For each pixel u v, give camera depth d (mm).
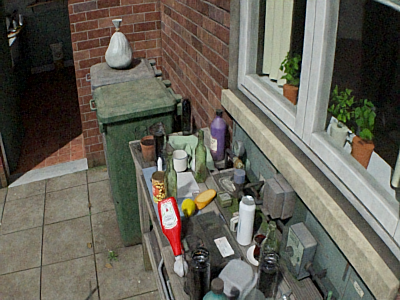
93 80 2602
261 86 1592
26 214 3052
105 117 2112
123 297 2348
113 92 2329
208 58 2061
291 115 1358
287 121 1395
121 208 2503
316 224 1182
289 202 1300
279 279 1267
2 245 2746
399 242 850
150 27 3111
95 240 2779
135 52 3183
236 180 1486
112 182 2439
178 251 1338
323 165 1211
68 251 2694
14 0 5511
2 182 3357
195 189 1704
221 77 1912
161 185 1579
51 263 2598
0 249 2704
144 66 2748
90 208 3105
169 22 2810
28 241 2781
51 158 3786
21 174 3559
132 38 3112
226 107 1810
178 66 2761
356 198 1048
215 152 1876
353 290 1002
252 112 1617
